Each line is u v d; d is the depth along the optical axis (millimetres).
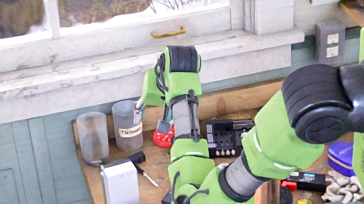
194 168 1513
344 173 2021
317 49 2273
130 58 2133
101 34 2127
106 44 2145
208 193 1434
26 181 2245
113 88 2155
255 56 2227
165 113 1707
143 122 2229
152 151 2168
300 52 2282
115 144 2204
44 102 2119
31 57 2105
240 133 2153
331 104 1240
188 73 1619
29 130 2168
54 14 2067
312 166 2075
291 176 2006
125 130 2138
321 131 1259
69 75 2078
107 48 2152
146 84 1720
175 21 2167
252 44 2166
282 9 2173
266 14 2167
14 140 2176
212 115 2280
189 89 1592
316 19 2242
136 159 2109
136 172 2096
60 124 2185
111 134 2220
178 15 2174
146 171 2097
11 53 2085
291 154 1307
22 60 2103
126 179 1910
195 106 1597
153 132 2240
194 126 1564
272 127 1303
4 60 2089
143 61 2116
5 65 2097
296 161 1321
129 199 1941
